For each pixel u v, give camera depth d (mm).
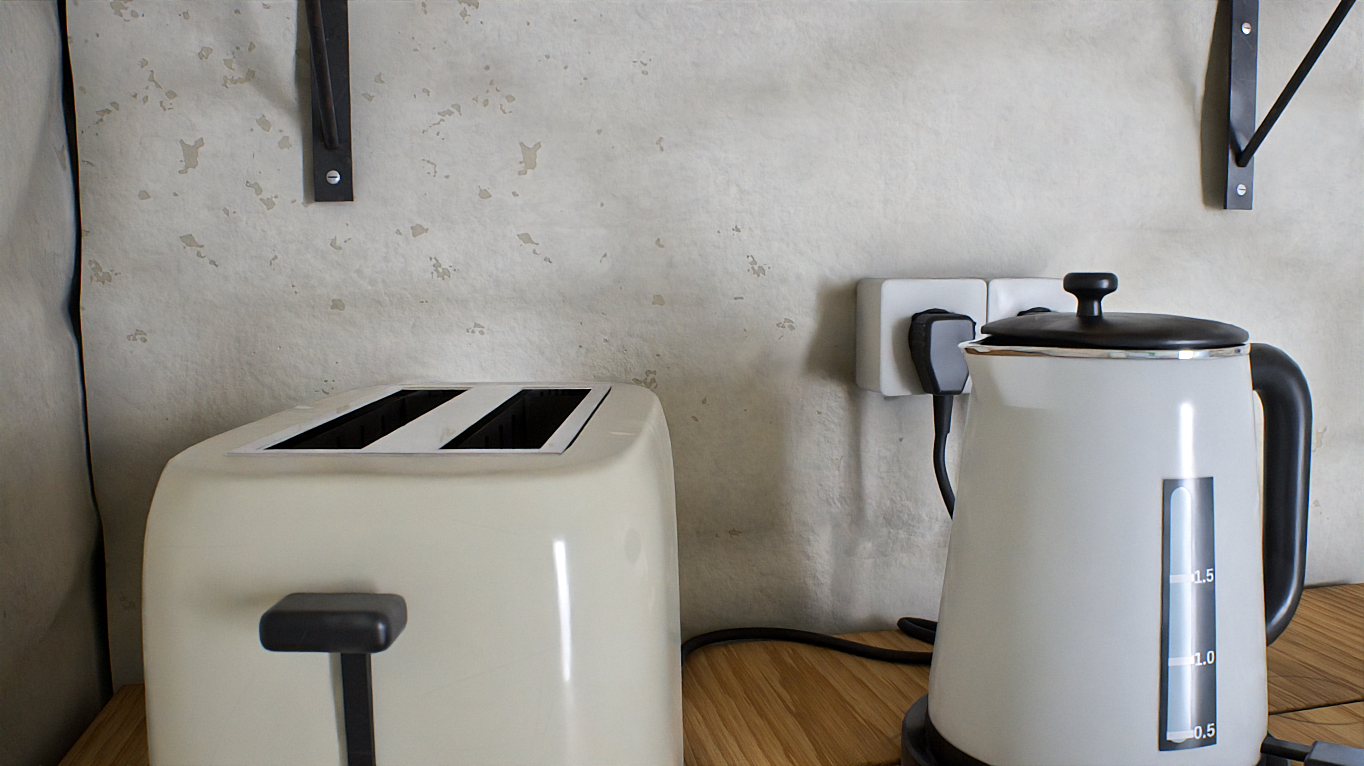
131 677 656
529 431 504
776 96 707
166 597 300
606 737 309
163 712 303
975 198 734
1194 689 435
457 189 665
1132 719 435
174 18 619
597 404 442
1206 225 781
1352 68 795
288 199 644
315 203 648
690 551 730
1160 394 434
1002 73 729
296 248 649
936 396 672
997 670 463
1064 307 703
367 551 294
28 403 551
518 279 683
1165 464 434
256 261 645
